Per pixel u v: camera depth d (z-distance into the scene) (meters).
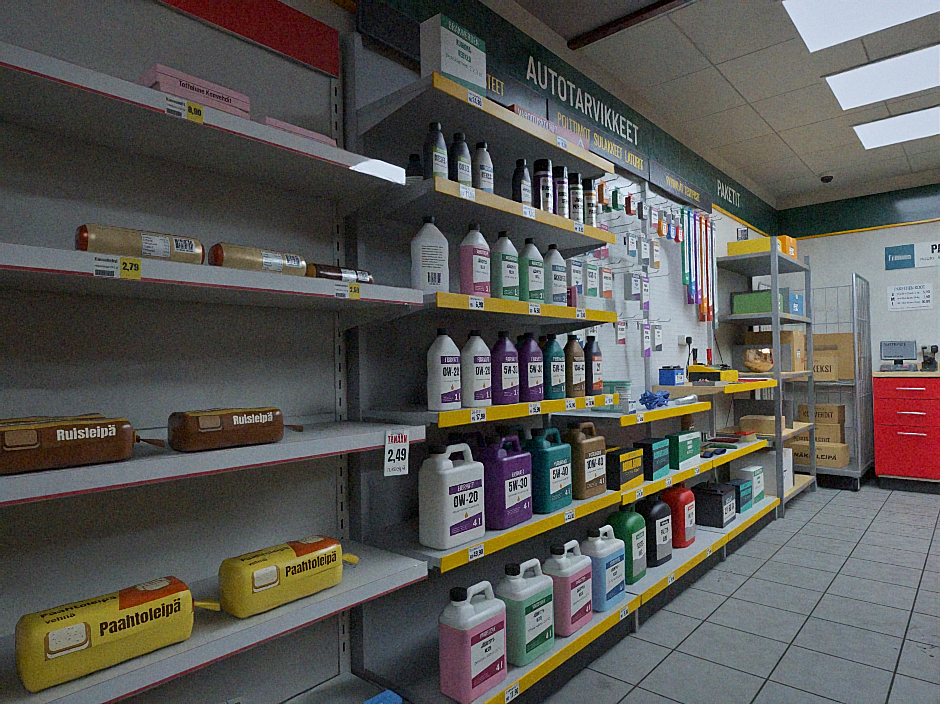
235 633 1.087
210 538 1.397
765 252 3.783
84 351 1.210
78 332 1.203
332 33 1.678
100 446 0.954
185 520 1.354
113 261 0.949
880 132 3.894
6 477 0.841
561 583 1.863
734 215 4.491
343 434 1.333
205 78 1.414
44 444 0.901
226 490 1.429
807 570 2.795
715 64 2.985
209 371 1.405
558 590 1.869
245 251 1.153
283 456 1.170
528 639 1.697
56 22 1.187
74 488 0.901
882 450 4.440
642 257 2.954
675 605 2.423
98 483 0.925
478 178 1.717
